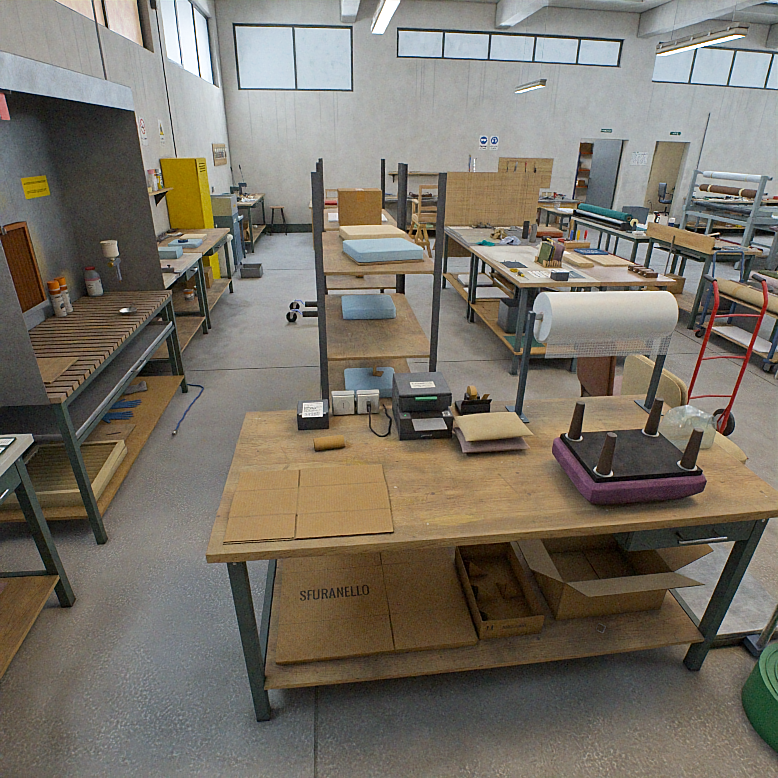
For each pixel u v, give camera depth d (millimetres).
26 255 2877
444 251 6874
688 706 1793
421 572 2084
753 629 1998
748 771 1588
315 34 9941
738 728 1716
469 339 5258
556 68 10595
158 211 6025
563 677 1903
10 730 1680
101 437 3116
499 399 4023
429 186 8561
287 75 10202
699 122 11395
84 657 1946
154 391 3732
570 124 11124
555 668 1937
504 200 6753
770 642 2028
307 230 11502
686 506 1527
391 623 1865
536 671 1926
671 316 1831
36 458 2793
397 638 1799
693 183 9556
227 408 3838
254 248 9712
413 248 2313
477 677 1904
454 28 10070
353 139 10778
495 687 1867
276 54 10016
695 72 11009
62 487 2562
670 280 4196
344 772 1599
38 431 2366
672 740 1685
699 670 1922
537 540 2003
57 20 3744
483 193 6683
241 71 10076
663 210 16281
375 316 2819
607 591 1691
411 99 10562
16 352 2029
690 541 1523
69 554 2445
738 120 11464
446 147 11057
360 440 1859
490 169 11364
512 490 1597
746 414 3832
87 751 1632
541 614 1832
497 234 5863
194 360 4678
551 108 10936
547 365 4658
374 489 1584
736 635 1994
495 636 1831
